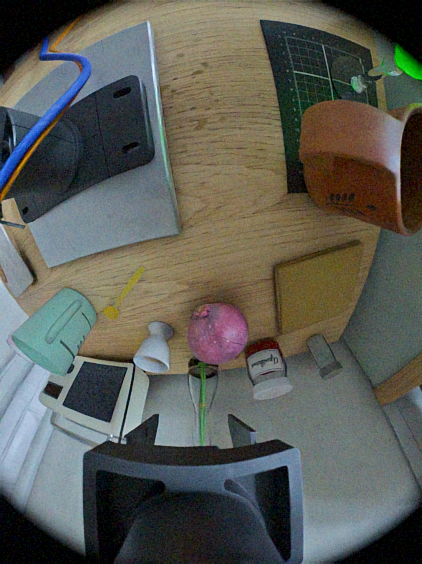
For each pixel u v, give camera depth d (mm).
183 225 135
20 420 296
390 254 144
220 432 212
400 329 134
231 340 136
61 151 53
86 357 260
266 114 79
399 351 132
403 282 127
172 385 315
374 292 188
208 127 87
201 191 118
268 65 50
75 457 147
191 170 108
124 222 116
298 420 195
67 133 51
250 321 212
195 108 77
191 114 80
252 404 247
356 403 174
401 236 118
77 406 160
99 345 250
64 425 209
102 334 228
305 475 114
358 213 74
